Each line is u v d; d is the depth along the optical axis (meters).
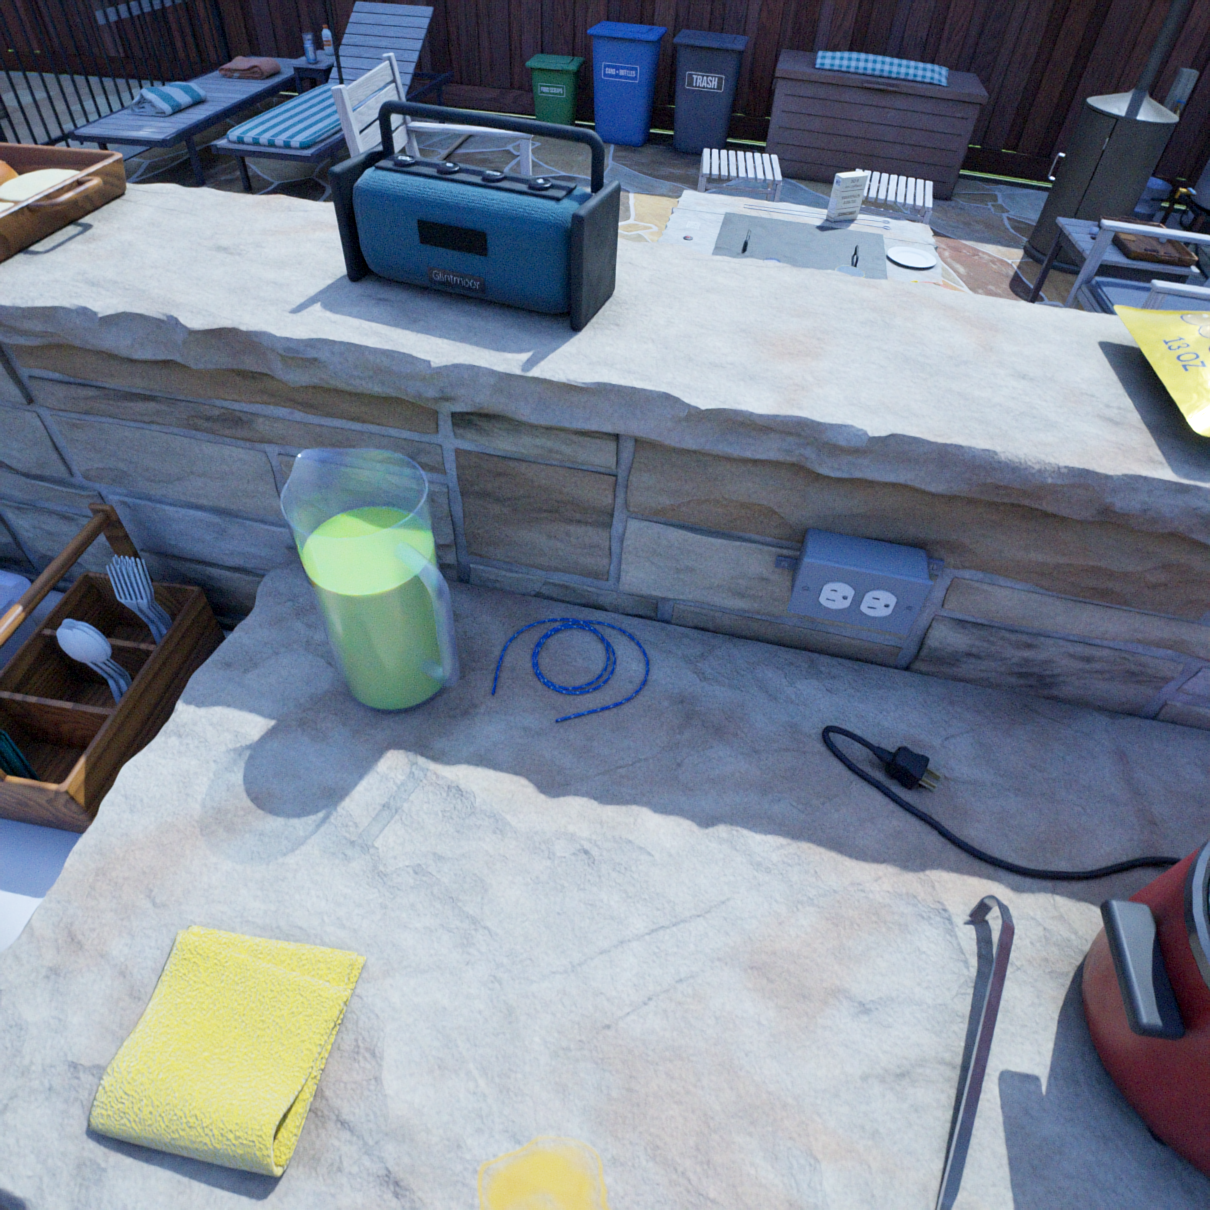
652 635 0.846
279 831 0.667
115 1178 0.487
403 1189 0.495
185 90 4.258
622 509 0.767
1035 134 4.842
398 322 0.701
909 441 0.618
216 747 0.721
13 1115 0.507
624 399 0.652
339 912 0.621
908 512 0.688
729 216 2.967
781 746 0.754
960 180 4.932
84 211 0.845
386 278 0.763
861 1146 0.524
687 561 0.784
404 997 0.579
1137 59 4.432
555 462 0.743
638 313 0.735
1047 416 0.645
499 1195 0.496
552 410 0.673
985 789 0.730
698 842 0.680
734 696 0.794
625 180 4.547
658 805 0.704
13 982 0.567
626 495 0.753
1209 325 0.672
